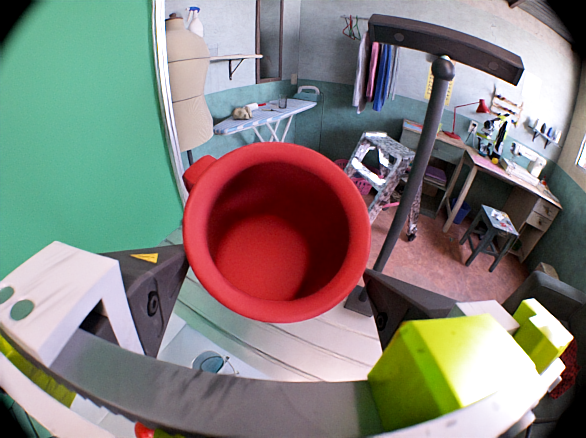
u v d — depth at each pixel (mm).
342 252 114
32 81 141
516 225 1427
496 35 933
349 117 2179
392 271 1506
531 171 1184
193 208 93
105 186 355
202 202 97
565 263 876
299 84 2203
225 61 1258
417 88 1671
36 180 213
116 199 388
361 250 100
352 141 2320
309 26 1749
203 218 97
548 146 1138
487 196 1826
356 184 2169
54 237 268
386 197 1347
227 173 106
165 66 355
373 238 1766
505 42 917
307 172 120
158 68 347
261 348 357
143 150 414
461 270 1486
